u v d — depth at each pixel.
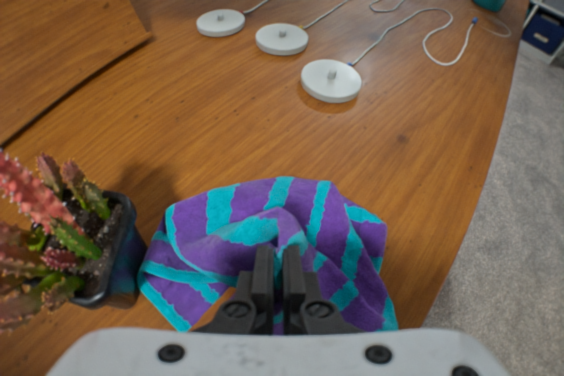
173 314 0.184
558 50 1.989
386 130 0.288
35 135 0.267
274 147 0.269
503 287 1.044
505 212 1.241
